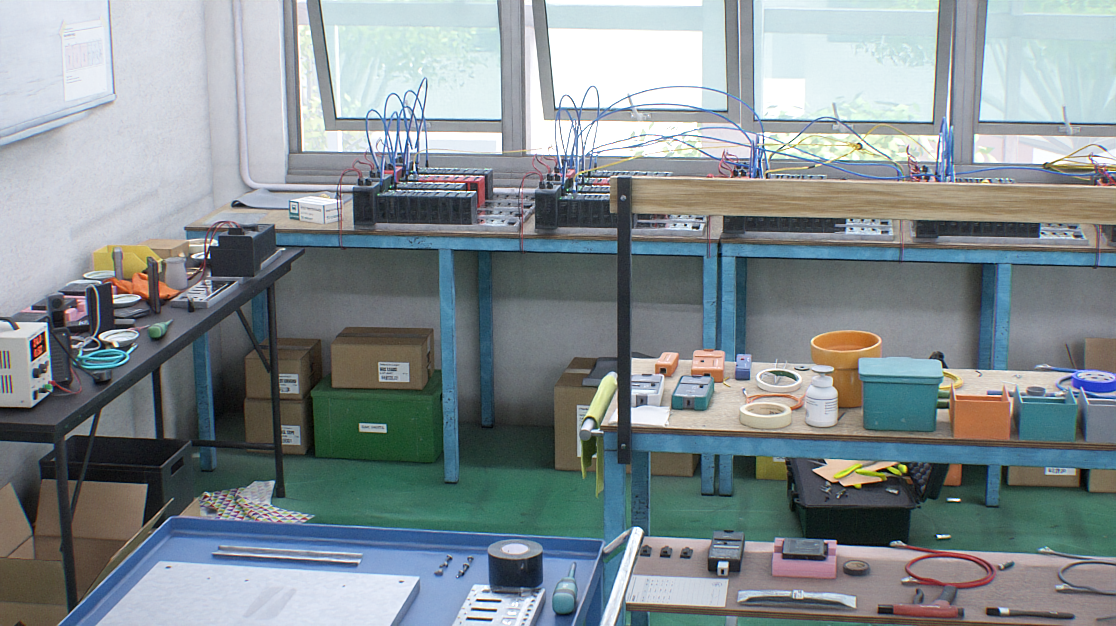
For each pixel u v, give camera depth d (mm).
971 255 5185
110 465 4617
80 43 5037
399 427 5809
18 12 4650
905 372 3472
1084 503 5373
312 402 5980
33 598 4124
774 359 6006
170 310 4716
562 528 5232
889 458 3475
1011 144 7106
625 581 2473
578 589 2621
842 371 3606
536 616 2508
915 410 3475
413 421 5796
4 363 3824
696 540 4035
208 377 5683
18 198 4715
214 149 6158
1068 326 5819
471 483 5621
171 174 5799
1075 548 5020
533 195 5878
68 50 4960
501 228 5422
